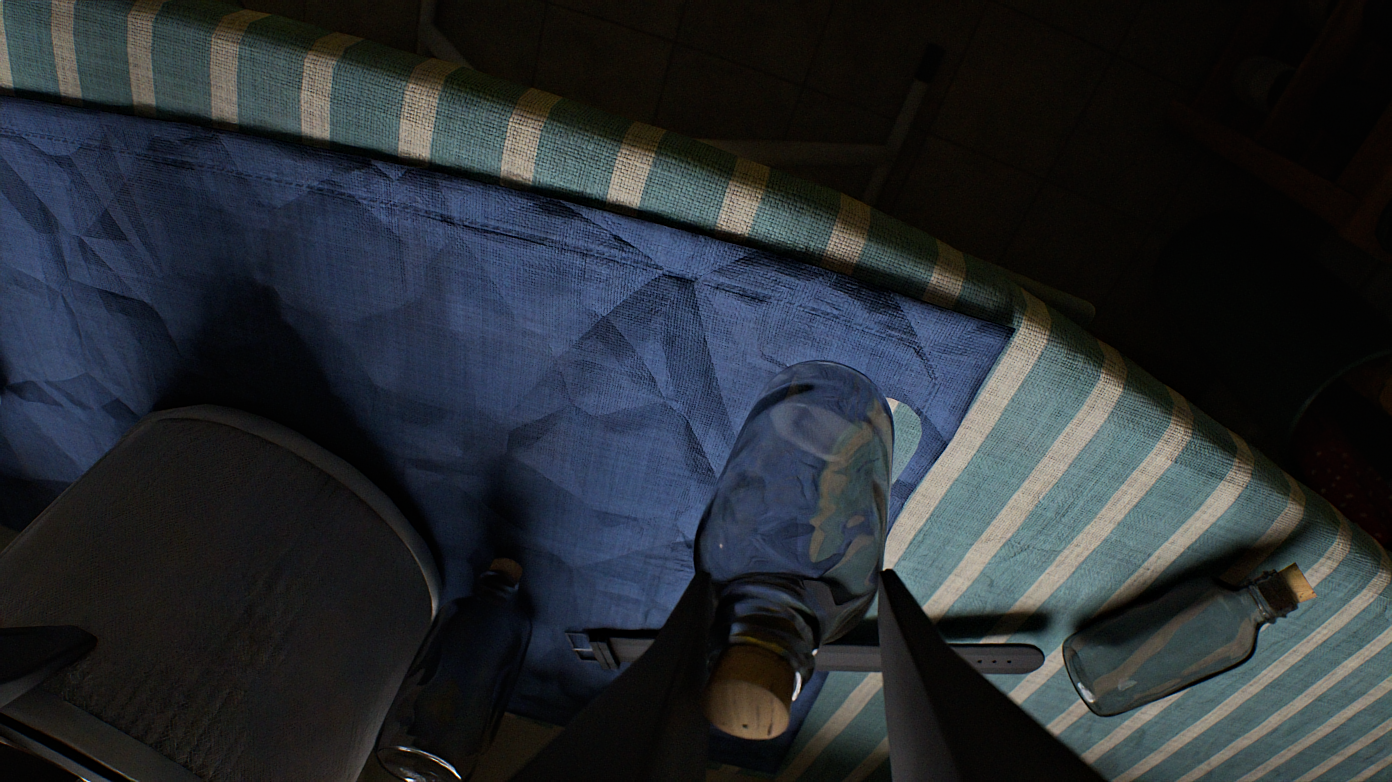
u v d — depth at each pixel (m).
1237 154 0.761
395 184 0.225
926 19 0.923
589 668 0.375
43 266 0.266
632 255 0.229
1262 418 0.792
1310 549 0.263
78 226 0.251
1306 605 0.281
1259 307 0.814
